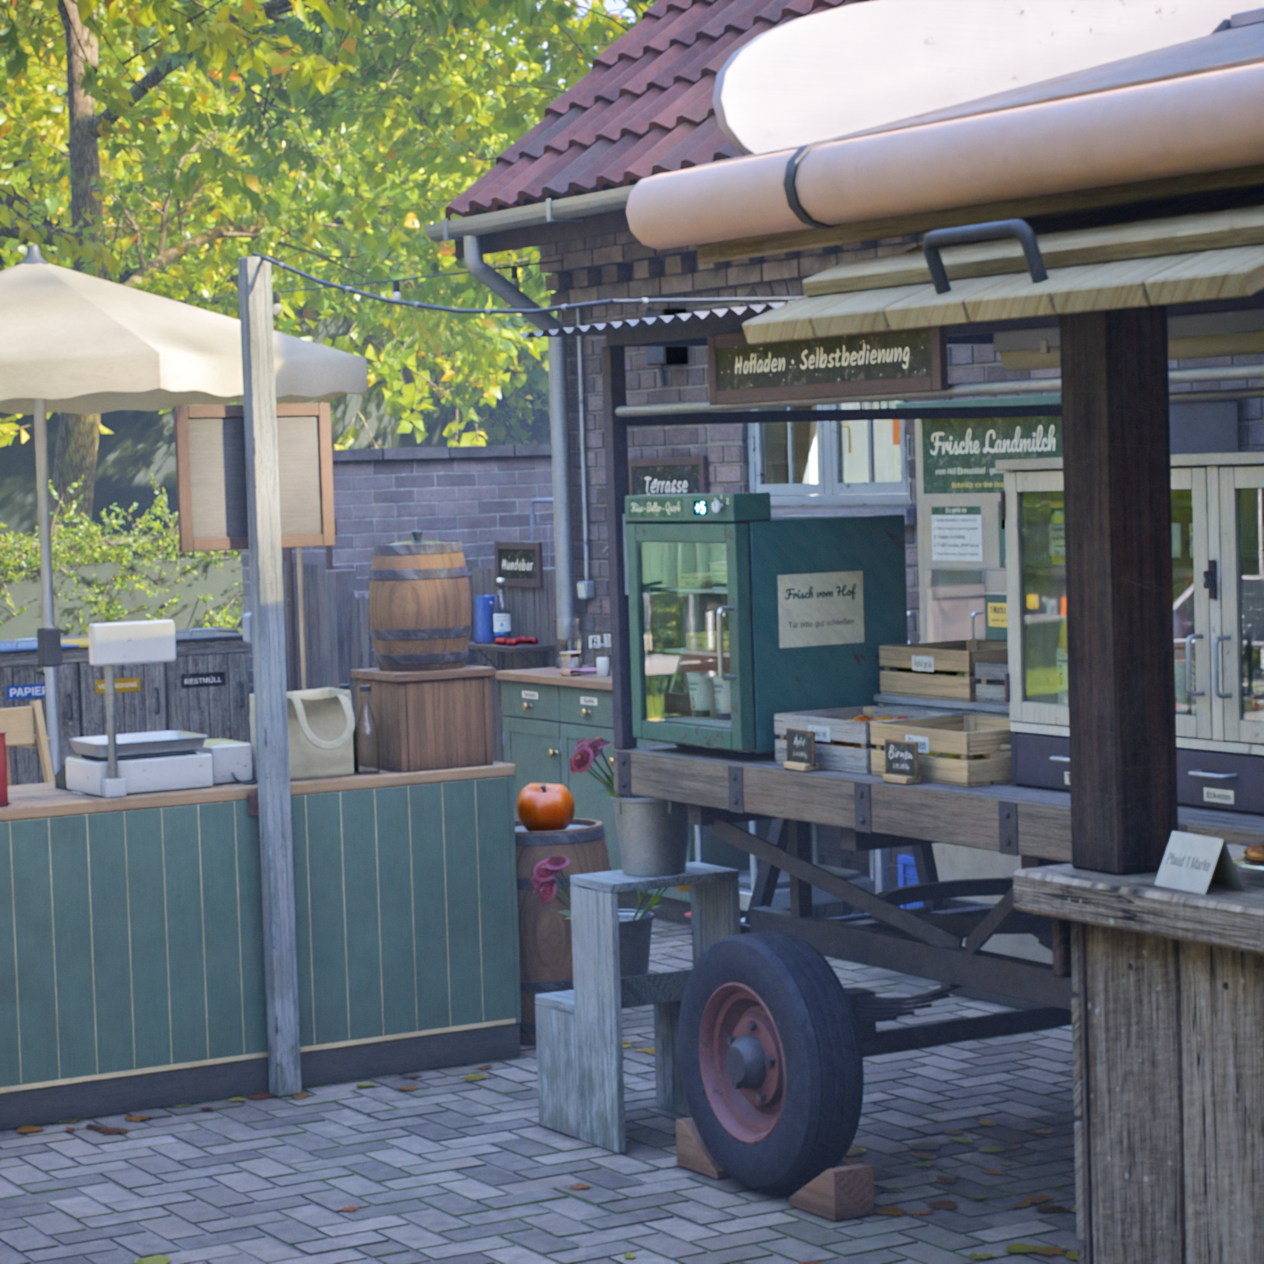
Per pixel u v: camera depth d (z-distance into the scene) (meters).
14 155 41.797
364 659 14.839
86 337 11.357
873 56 3.367
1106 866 3.216
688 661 7.399
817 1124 6.807
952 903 8.054
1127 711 3.195
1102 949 3.228
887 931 7.084
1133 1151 3.202
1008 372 10.195
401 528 16.205
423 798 8.600
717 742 7.024
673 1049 7.947
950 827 6.225
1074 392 3.218
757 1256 6.494
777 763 6.934
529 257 30.037
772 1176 6.937
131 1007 8.171
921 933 6.863
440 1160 7.500
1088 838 3.239
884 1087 8.211
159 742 8.264
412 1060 8.614
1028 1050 8.654
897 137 2.808
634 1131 7.754
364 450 16.046
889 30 3.377
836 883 6.996
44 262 12.242
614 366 7.344
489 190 12.541
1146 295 2.425
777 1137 6.897
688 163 11.049
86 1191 7.291
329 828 8.453
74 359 11.147
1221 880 3.099
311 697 8.635
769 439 11.744
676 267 11.889
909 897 7.517
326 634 15.184
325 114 35.700
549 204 11.803
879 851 10.323
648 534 7.245
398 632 8.641
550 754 11.882
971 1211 6.826
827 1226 6.736
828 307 2.851
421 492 16.259
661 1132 7.752
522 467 16.568
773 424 11.740
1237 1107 3.052
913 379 6.222
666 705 7.235
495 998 8.739
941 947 6.833
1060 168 2.595
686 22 12.728
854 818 6.528
